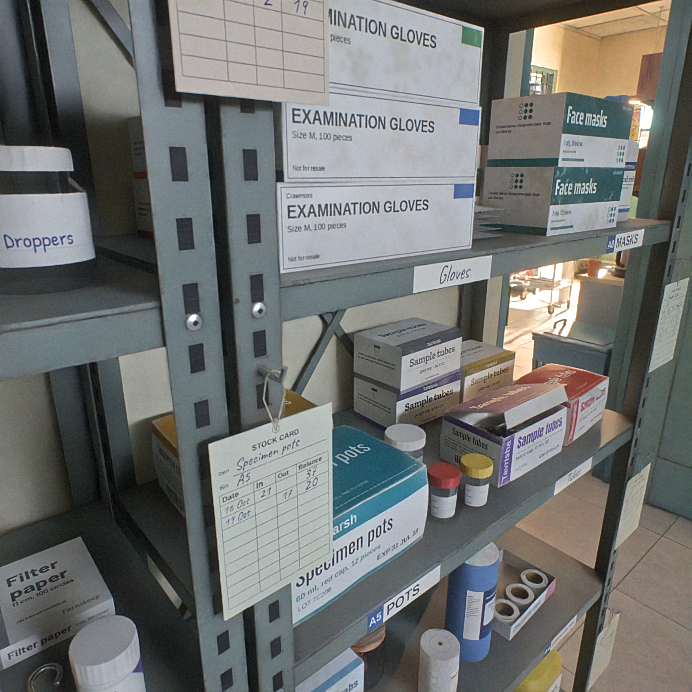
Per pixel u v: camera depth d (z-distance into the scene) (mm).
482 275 538
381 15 411
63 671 478
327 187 419
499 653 915
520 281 5297
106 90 637
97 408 702
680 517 2081
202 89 289
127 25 636
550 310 5025
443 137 489
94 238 632
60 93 596
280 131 381
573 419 871
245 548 389
